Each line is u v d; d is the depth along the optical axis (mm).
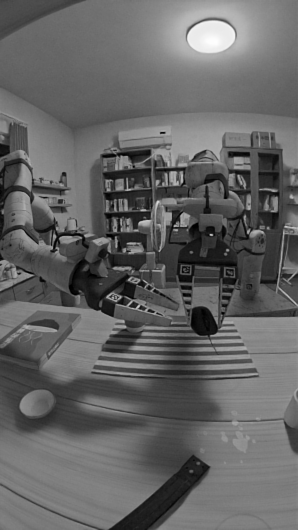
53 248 358
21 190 441
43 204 653
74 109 2351
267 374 311
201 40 1101
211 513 122
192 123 2687
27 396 262
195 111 2584
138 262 3465
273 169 2589
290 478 137
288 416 207
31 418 223
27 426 224
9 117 1650
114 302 292
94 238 366
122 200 3059
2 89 1505
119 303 303
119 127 2908
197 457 189
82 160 3175
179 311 849
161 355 389
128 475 171
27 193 457
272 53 1148
